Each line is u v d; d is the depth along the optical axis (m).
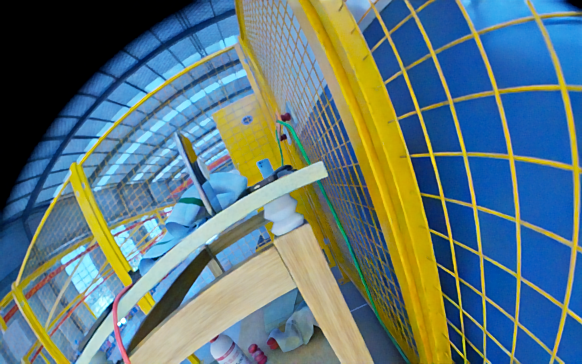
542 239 0.212
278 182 0.216
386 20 0.087
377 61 0.184
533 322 0.304
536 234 0.217
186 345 0.336
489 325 0.432
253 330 1.078
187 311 0.305
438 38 0.089
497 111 0.139
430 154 0.177
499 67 0.087
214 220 0.213
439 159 0.281
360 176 0.609
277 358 0.877
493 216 0.266
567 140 0.103
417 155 0.200
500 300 0.359
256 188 0.274
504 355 0.427
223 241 0.986
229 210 0.214
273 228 0.296
